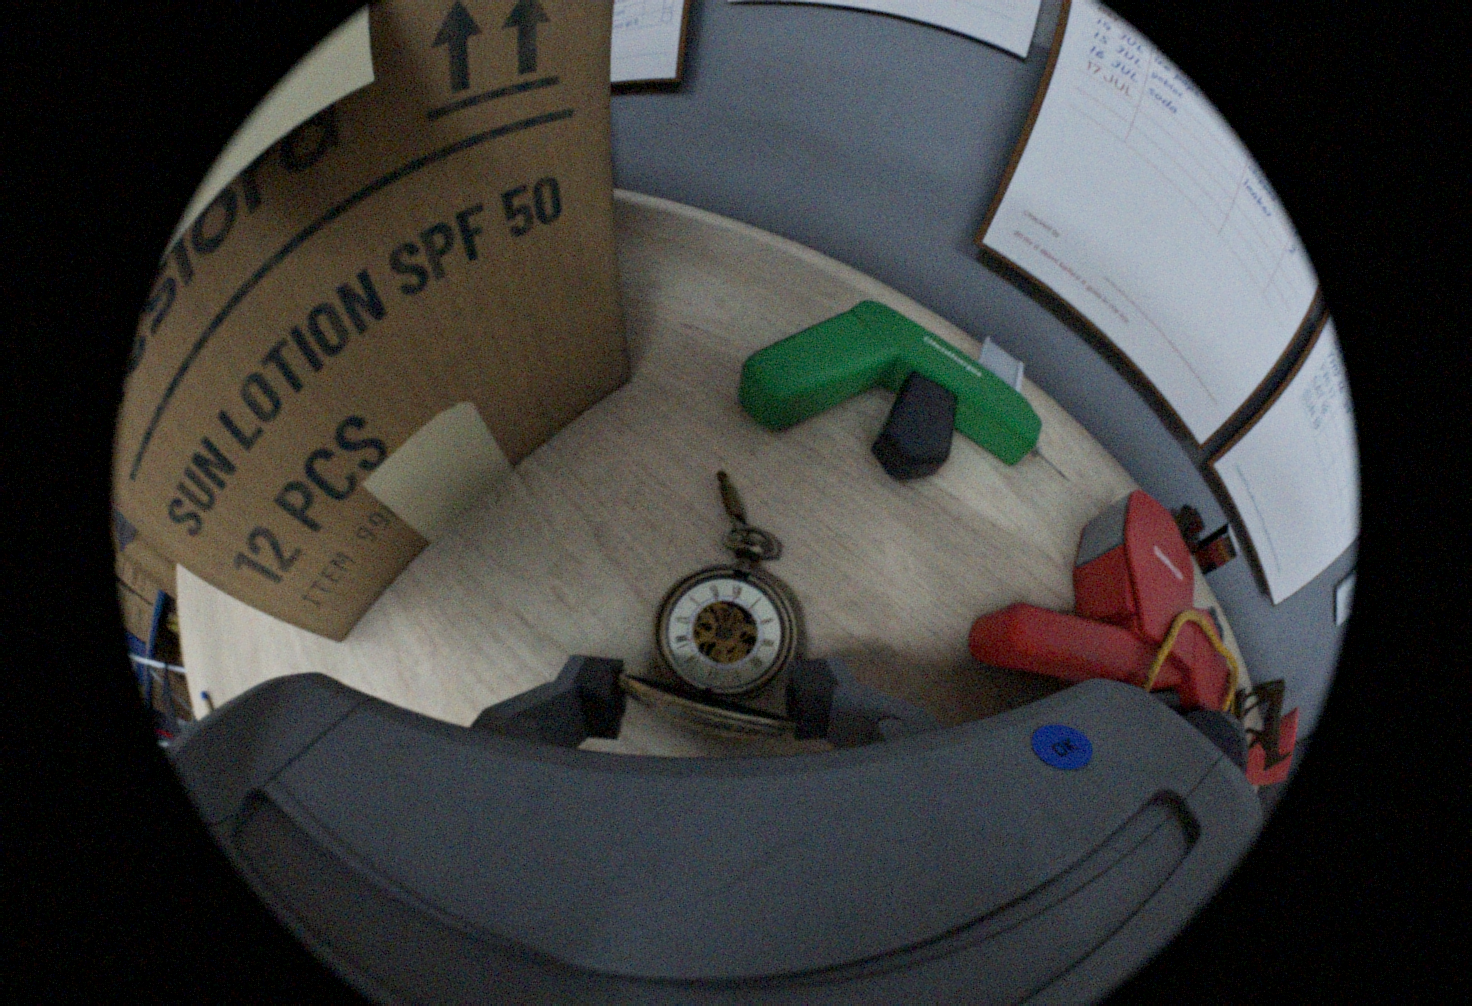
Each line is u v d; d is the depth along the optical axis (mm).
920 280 240
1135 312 127
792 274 245
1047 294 179
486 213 70
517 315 104
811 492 159
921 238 214
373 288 57
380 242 50
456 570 127
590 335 137
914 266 235
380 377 75
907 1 61
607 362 156
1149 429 172
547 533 139
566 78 51
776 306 221
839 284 246
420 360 84
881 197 208
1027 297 192
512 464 147
